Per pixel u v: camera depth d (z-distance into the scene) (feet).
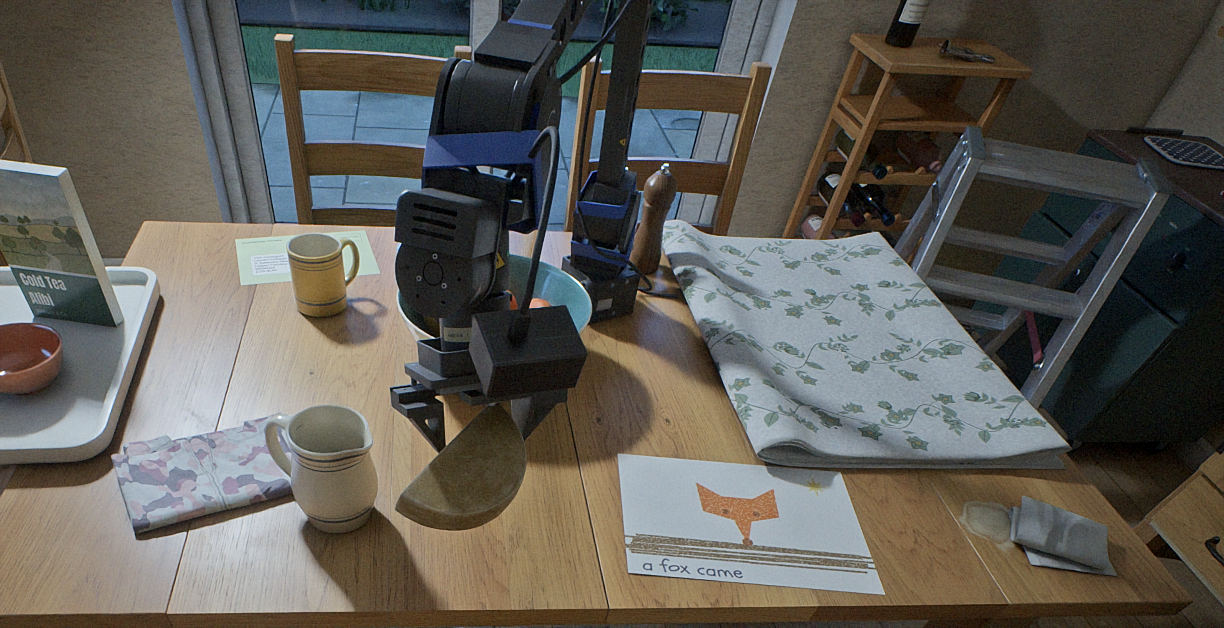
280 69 4.352
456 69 1.486
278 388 3.151
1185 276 5.863
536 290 3.402
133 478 2.688
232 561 2.520
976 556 2.728
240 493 2.665
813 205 7.926
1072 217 6.885
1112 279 5.299
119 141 7.215
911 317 3.704
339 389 3.169
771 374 3.280
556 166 1.313
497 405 1.986
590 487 2.854
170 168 7.436
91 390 3.006
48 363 2.852
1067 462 3.118
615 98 2.796
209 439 2.874
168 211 7.773
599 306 3.539
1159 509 6.126
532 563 2.586
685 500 2.833
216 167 7.667
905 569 2.666
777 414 2.994
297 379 3.199
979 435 3.126
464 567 2.558
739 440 3.092
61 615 2.344
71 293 3.194
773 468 2.982
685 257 3.884
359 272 3.813
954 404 3.282
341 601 2.435
